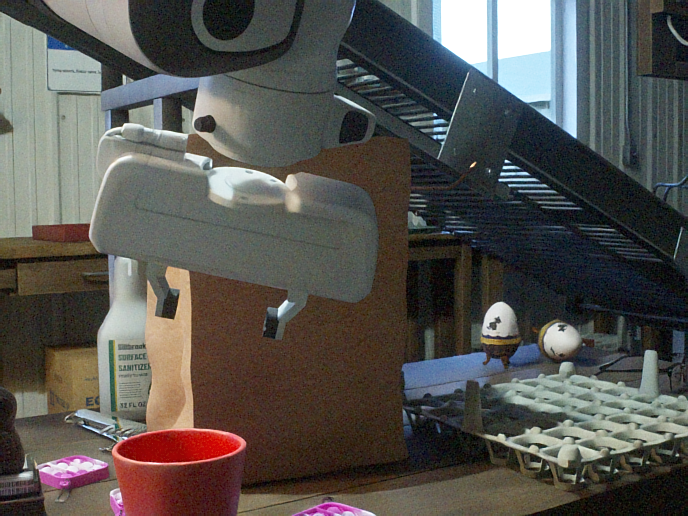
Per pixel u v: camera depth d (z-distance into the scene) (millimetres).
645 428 1000
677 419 1030
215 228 616
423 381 1412
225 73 515
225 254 624
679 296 1824
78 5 498
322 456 964
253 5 483
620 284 1904
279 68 545
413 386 1378
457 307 3651
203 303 891
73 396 2797
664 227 1741
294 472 948
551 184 1601
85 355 2870
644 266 2409
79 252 2690
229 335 904
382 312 977
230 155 583
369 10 1340
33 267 2640
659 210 1730
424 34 1394
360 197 629
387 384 1003
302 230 621
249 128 560
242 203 594
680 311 2082
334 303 954
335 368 963
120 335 1169
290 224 619
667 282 2467
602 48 4600
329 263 629
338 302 955
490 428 1012
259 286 913
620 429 1003
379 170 966
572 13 4469
